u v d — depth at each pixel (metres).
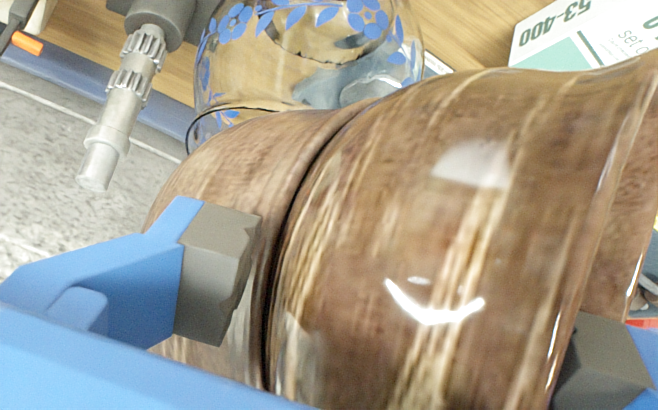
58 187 0.656
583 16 0.292
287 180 0.090
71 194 0.660
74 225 0.661
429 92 0.072
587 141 0.051
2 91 0.641
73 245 0.661
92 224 0.665
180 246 0.072
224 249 0.072
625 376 0.053
